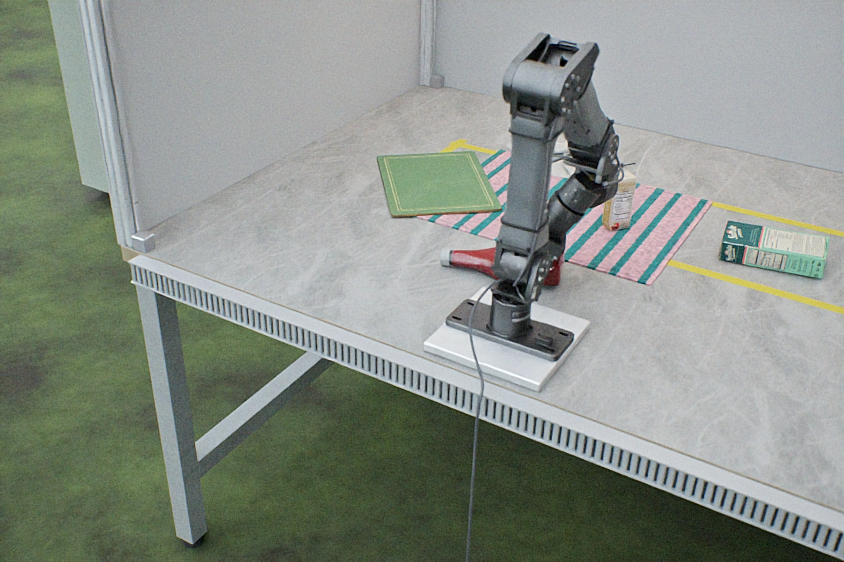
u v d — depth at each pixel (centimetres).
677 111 210.6
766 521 114.3
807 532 112.0
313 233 168.8
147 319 171.0
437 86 237.6
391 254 162.8
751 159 203.1
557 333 138.2
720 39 198.6
